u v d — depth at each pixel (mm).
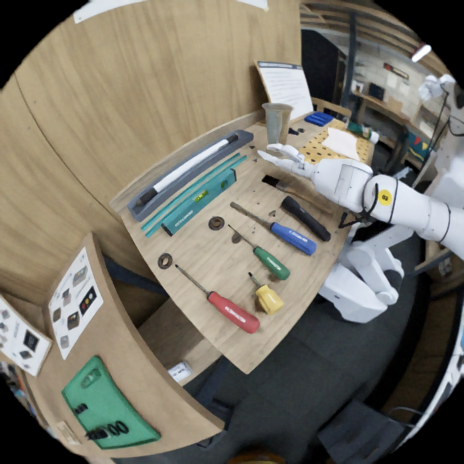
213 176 436
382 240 456
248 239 322
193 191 414
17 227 126
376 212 194
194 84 323
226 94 421
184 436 96
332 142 481
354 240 620
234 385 730
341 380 599
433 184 163
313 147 473
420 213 131
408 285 797
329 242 295
